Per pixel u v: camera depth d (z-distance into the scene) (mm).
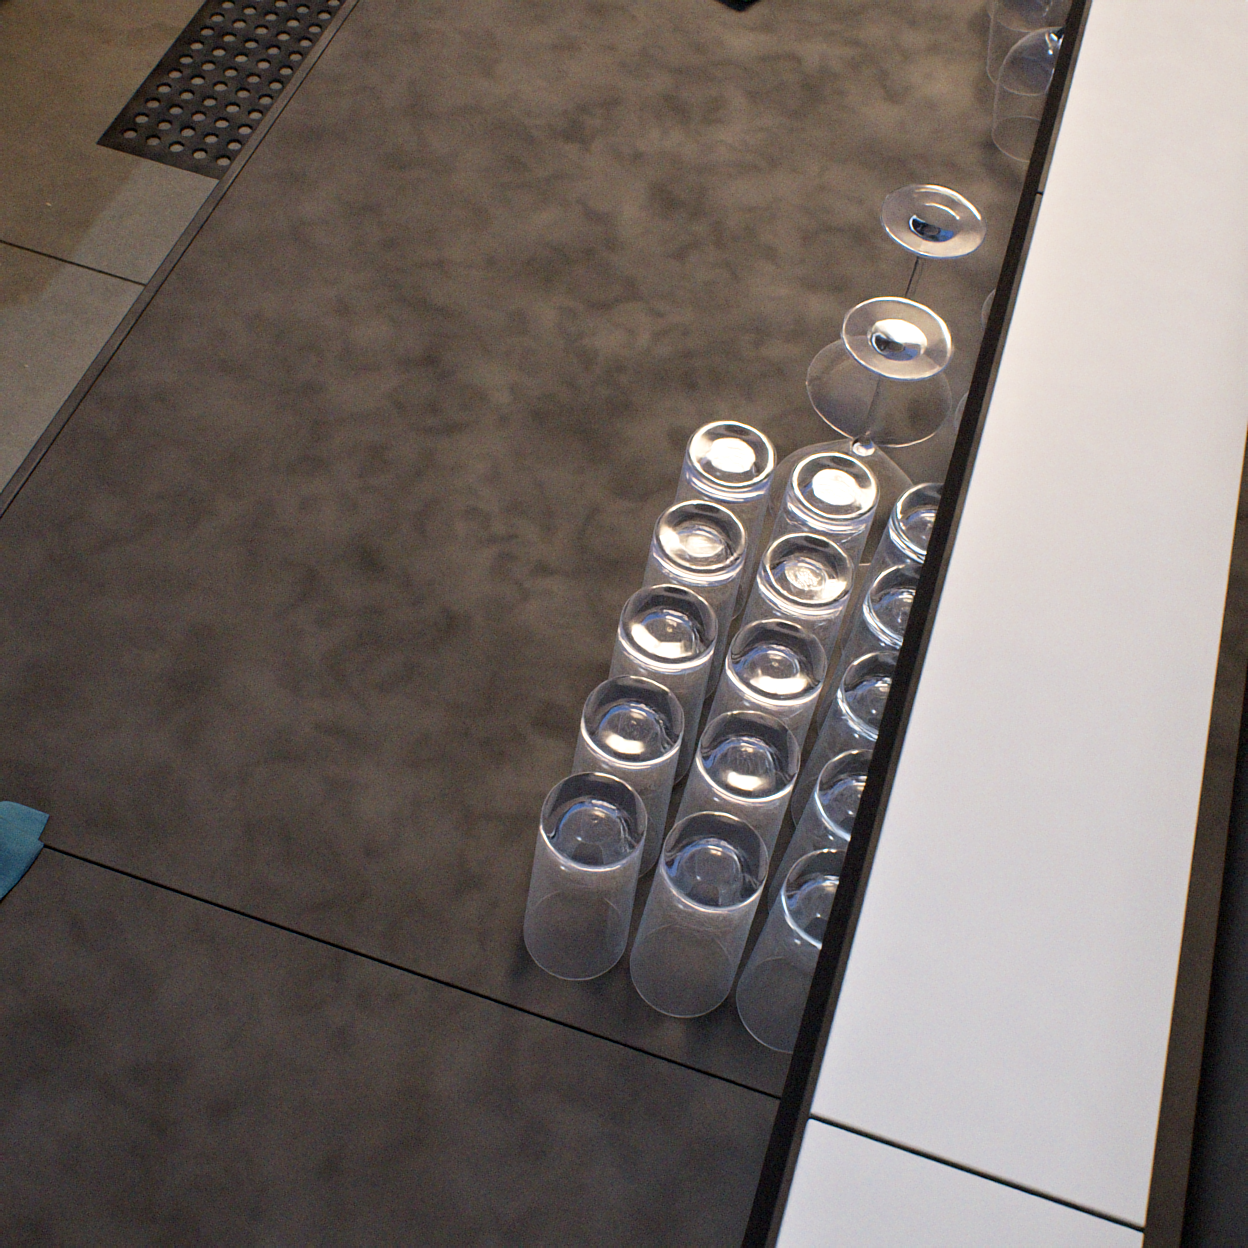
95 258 2547
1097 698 748
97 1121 928
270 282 1301
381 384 1252
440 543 1174
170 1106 937
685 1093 968
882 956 668
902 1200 614
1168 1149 641
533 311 1309
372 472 1204
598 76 1478
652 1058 978
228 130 2729
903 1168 620
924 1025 653
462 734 1089
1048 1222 614
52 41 2820
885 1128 628
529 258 1342
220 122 2746
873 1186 616
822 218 1401
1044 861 699
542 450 1231
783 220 1395
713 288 1342
